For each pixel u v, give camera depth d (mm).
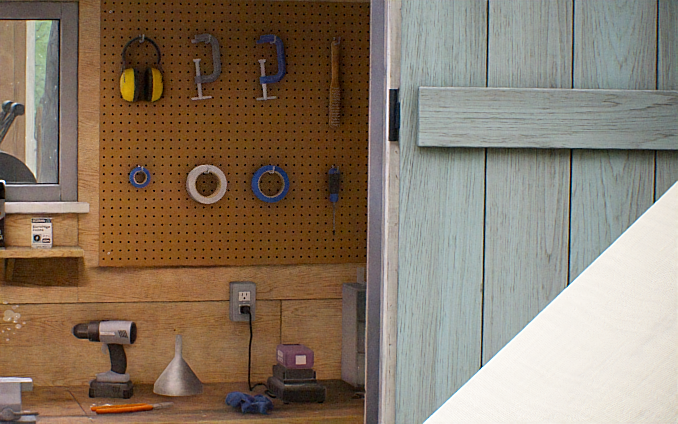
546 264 2975
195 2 5851
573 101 2935
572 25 2951
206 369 5968
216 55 5850
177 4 5840
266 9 5901
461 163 2962
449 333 2981
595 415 1006
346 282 6044
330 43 5952
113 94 5818
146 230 5871
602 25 2949
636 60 2953
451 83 2953
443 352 2983
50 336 5854
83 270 5860
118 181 5841
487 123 2936
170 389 5717
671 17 2949
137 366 5920
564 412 1041
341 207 5999
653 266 1125
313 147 5965
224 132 5901
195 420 5327
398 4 2989
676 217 1158
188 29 5853
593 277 1172
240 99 5904
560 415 1041
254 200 5937
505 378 1142
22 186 5814
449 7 2944
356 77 5978
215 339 5967
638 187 2968
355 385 5897
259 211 5943
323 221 5990
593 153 2963
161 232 5881
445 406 1172
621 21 2949
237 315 5915
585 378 1060
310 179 5971
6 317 5818
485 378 1163
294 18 5922
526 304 2979
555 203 2968
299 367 5649
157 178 5866
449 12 2945
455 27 2947
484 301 2979
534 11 2946
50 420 5296
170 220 5885
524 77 2953
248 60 5900
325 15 5942
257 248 5950
